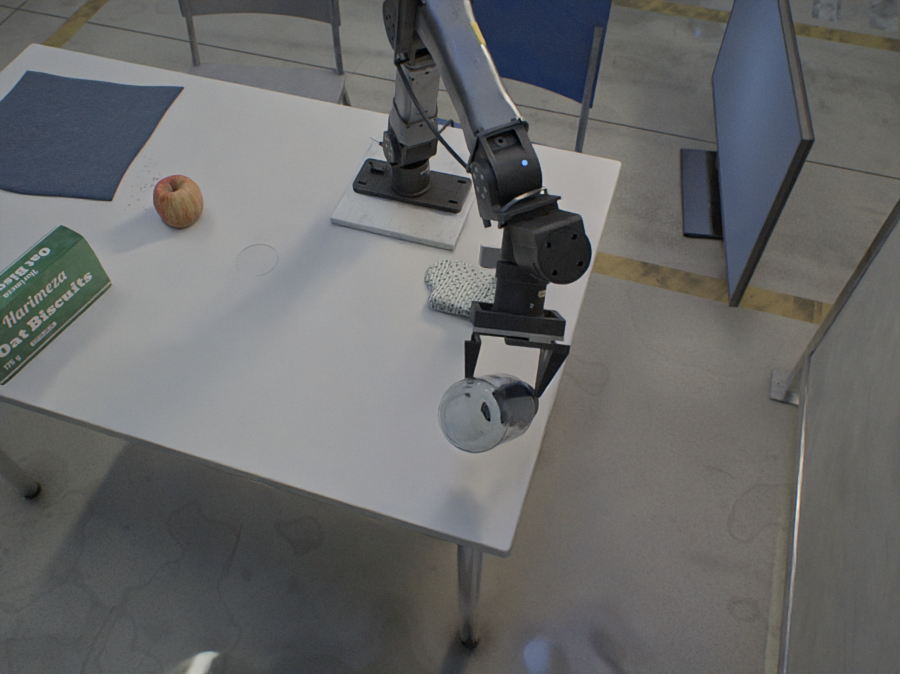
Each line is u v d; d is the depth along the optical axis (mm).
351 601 1635
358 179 1281
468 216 1260
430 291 1171
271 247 1228
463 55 829
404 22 871
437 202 1247
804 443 1650
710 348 1993
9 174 1330
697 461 1809
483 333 861
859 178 2343
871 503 1202
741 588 1637
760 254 1822
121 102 1439
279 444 1025
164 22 2883
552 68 1688
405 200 1257
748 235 1874
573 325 1130
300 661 1567
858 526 1231
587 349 1997
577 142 1744
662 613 1610
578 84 1674
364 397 1065
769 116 1803
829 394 1562
